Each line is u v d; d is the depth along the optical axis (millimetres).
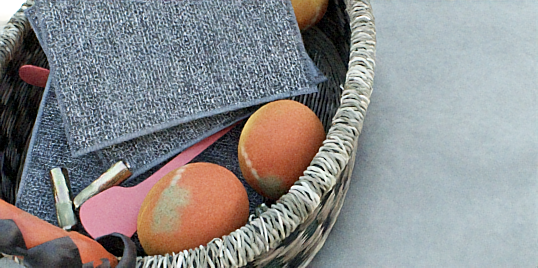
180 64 427
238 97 441
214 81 435
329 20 577
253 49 441
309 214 395
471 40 625
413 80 594
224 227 388
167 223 376
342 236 506
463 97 582
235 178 403
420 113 572
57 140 438
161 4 418
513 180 532
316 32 615
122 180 419
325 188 389
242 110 465
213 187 383
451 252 496
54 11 397
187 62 428
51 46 399
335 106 566
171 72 426
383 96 583
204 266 359
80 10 402
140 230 390
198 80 431
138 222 392
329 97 571
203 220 379
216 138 472
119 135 443
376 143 554
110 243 361
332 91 575
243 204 401
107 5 407
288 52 448
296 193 381
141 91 422
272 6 441
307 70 453
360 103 420
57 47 401
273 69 446
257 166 424
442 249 498
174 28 423
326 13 579
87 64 407
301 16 515
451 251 497
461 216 514
